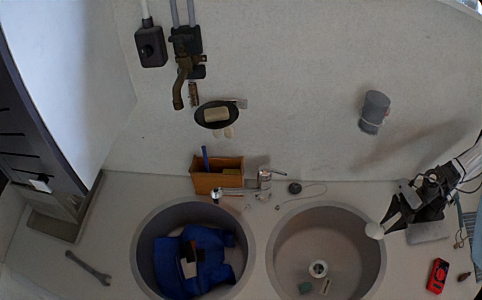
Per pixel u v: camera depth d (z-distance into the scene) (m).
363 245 0.794
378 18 0.463
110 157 0.937
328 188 0.882
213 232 0.912
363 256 0.788
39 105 0.329
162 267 0.836
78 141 0.450
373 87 0.603
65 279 0.643
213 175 0.806
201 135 0.801
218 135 0.720
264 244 0.751
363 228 0.784
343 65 0.573
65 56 0.380
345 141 0.757
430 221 0.699
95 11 0.444
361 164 0.828
